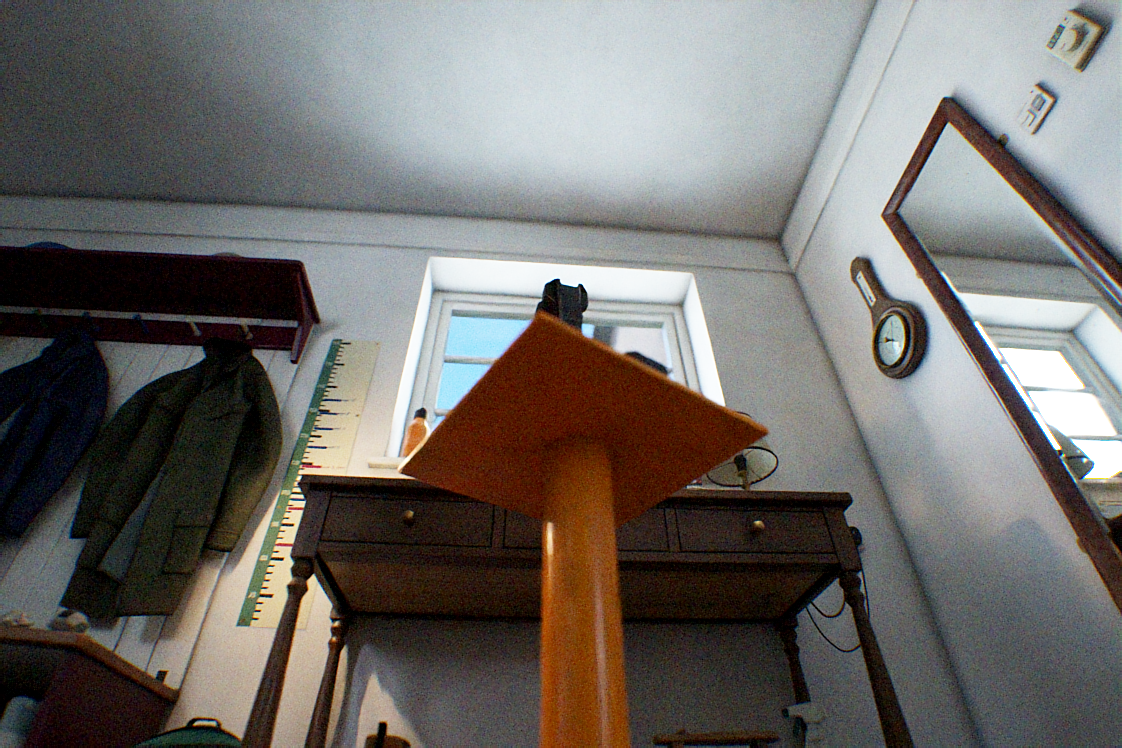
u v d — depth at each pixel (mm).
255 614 1412
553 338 744
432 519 1181
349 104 2220
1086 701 1087
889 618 1550
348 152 2368
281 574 1486
